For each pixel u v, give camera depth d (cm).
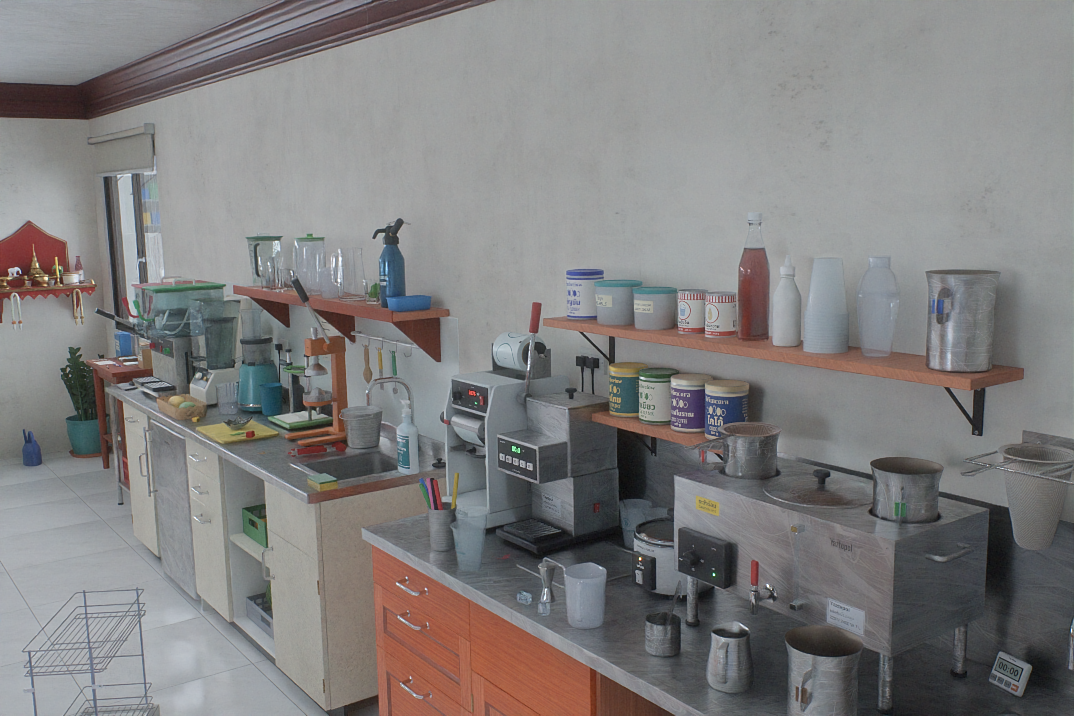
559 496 290.5
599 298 276.9
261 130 495.2
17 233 740.2
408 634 299.6
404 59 378.1
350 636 356.9
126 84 661.9
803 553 202.6
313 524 345.9
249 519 419.7
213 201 560.5
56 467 727.6
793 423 247.4
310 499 342.1
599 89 291.7
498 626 257.1
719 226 260.0
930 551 192.0
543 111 313.8
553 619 239.3
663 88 270.9
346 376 446.9
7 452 754.4
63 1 436.4
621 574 264.9
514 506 305.9
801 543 202.7
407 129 381.8
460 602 271.3
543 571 247.7
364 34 396.5
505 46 326.1
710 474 230.9
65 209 758.1
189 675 403.9
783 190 242.2
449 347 373.6
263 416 465.9
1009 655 202.1
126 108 676.0
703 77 259.0
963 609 201.0
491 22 330.9
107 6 449.3
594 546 286.3
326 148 439.3
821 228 234.5
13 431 755.1
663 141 273.0
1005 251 199.8
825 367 215.2
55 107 745.0
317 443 408.0
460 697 276.9
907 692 201.4
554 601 249.7
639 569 251.3
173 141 605.1
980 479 209.2
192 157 580.8
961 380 190.3
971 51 201.0
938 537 193.0
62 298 764.0
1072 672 197.5
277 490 369.6
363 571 356.9
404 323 368.7
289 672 379.5
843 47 224.6
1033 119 192.6
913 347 218.5
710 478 227.7
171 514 484.7
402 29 377.0
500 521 303.6
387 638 309.7
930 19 207.3
